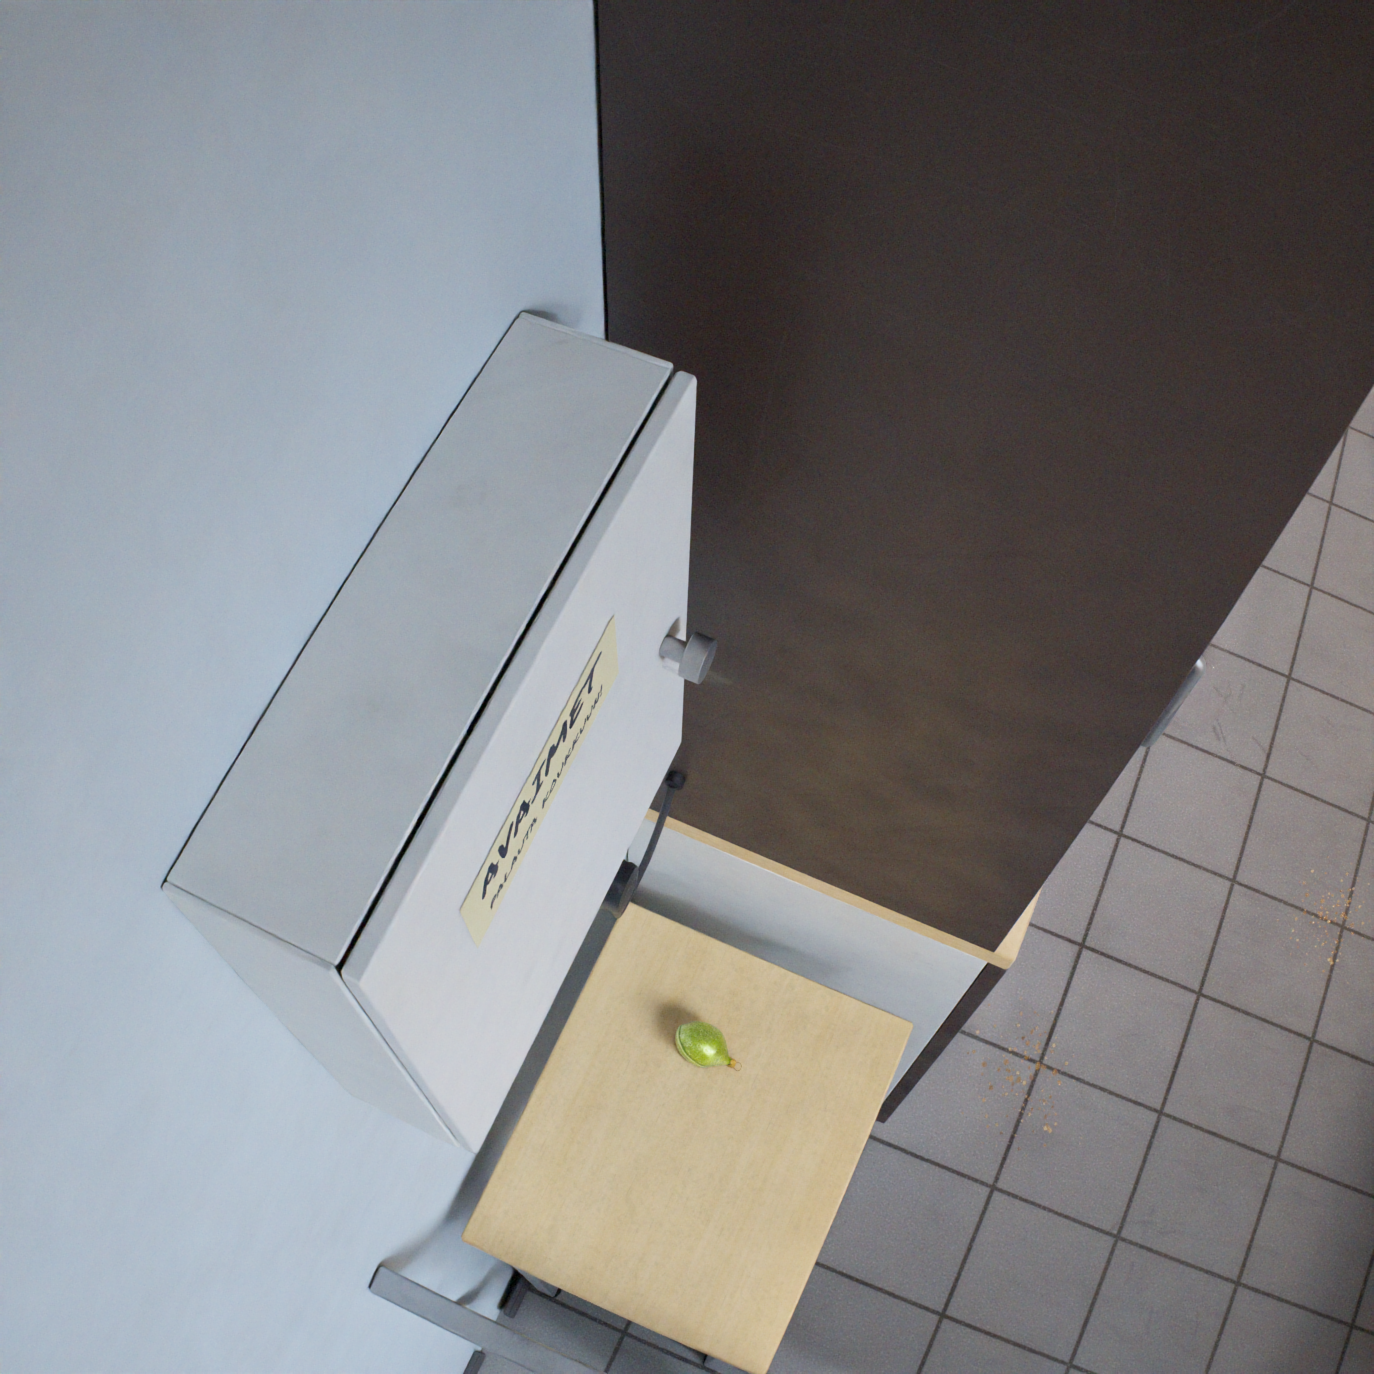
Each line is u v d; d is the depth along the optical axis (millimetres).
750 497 853
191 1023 612
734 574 934
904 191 602
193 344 421
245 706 552
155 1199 642
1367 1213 2028
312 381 501
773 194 637
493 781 585
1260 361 591
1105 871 2272
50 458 376
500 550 599
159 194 373
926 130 568
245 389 460
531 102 572
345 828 547
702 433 819
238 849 543
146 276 384
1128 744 899
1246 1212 2036
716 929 1565
